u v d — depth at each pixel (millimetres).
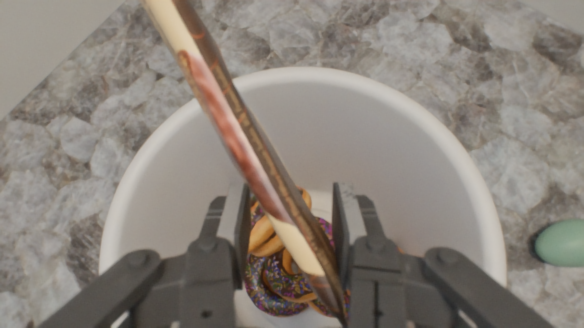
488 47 639
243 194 146
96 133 660
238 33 693
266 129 410
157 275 111
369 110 349
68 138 662
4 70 637
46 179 643
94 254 598
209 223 137
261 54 676
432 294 109
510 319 91
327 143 438
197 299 92
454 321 113
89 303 98
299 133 425
